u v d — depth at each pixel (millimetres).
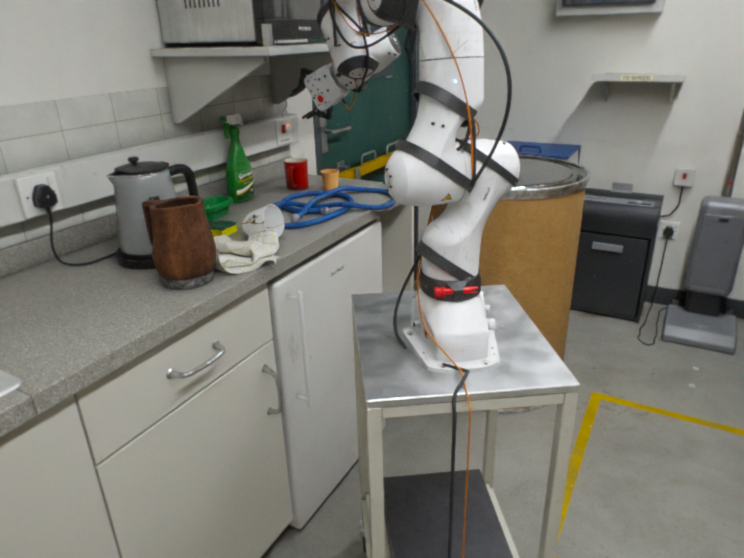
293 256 1376
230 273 1258
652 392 2323
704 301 2726
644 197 2811
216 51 1408
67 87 1342
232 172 1736
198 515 1264
